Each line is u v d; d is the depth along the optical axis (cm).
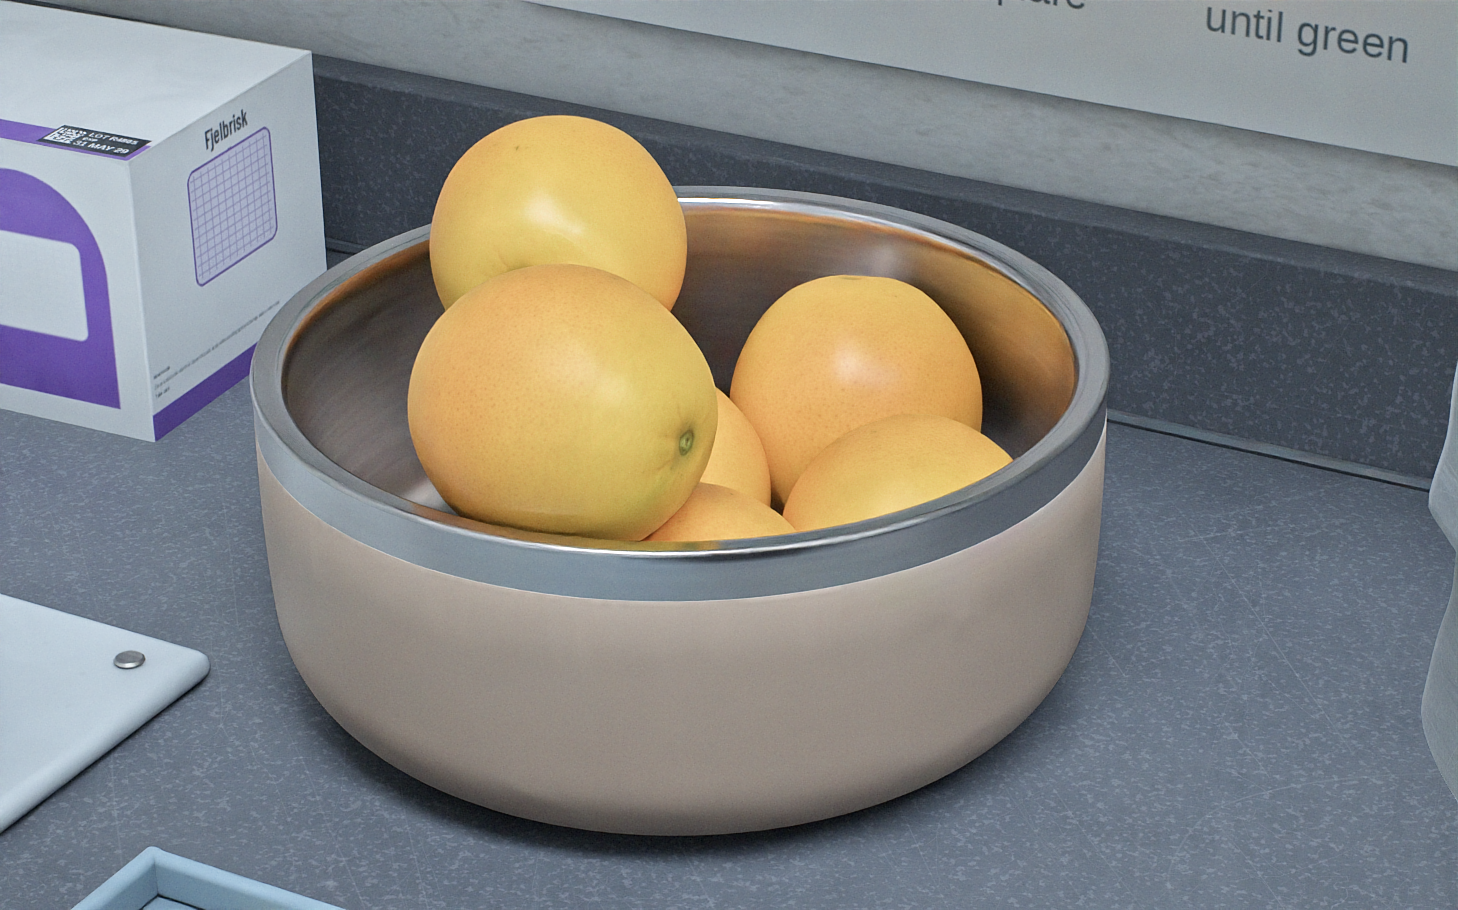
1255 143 92.3
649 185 83.2
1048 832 77.3
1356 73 89.4
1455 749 38.8
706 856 76.6
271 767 80.1
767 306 89.8
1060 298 82.7
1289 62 90.2
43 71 97.9
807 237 88.5
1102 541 89.7
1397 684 83.0
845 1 96.1
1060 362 82.1
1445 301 89.7
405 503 73.4
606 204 82.0
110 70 97.9
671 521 75.0
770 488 82.7
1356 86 89.6
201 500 92.3
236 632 85.8
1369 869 75.8
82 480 93.4
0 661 83.1
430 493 88.3
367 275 84.9
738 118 100.1
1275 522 90.6
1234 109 91.6
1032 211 94.7
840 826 77.6
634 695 72.9
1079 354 80.0
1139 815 77.9
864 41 96.3
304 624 77.8
